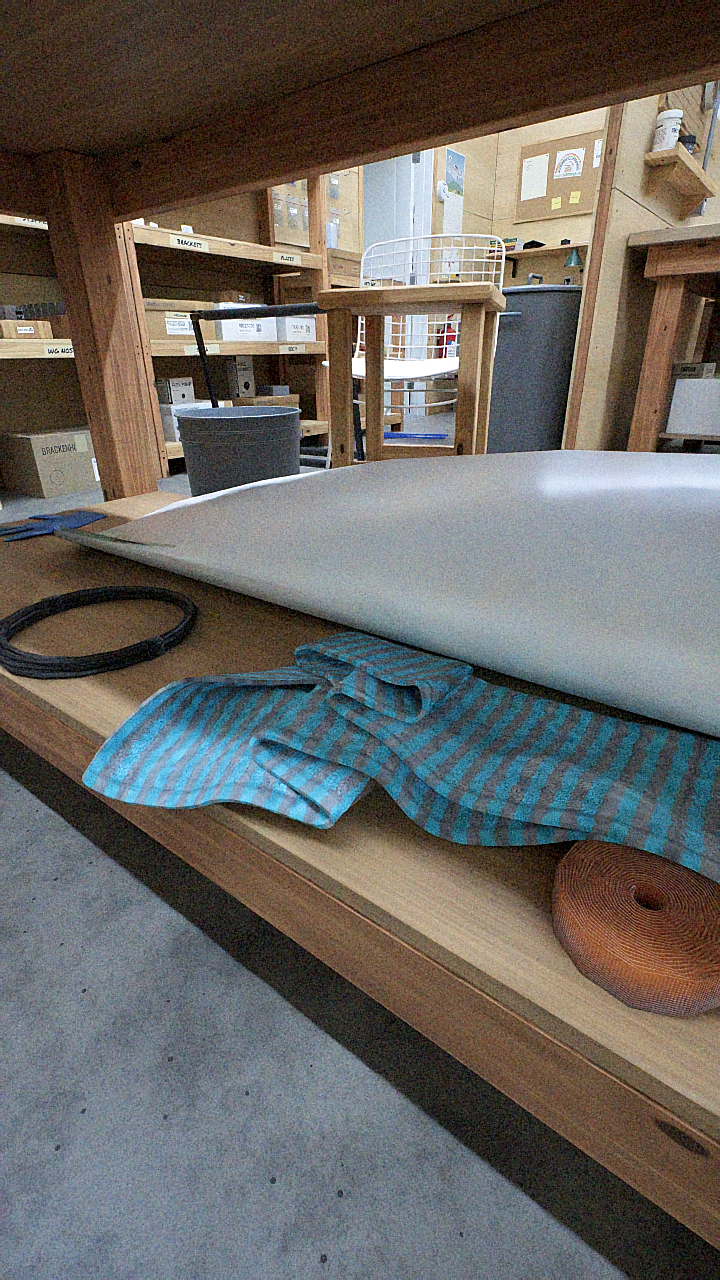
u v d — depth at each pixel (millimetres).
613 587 440
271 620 667
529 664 460
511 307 2078
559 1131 297
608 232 1806
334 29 655
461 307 1115
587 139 4510
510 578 478
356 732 396
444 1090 432
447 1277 345
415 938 312
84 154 1041
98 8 607
